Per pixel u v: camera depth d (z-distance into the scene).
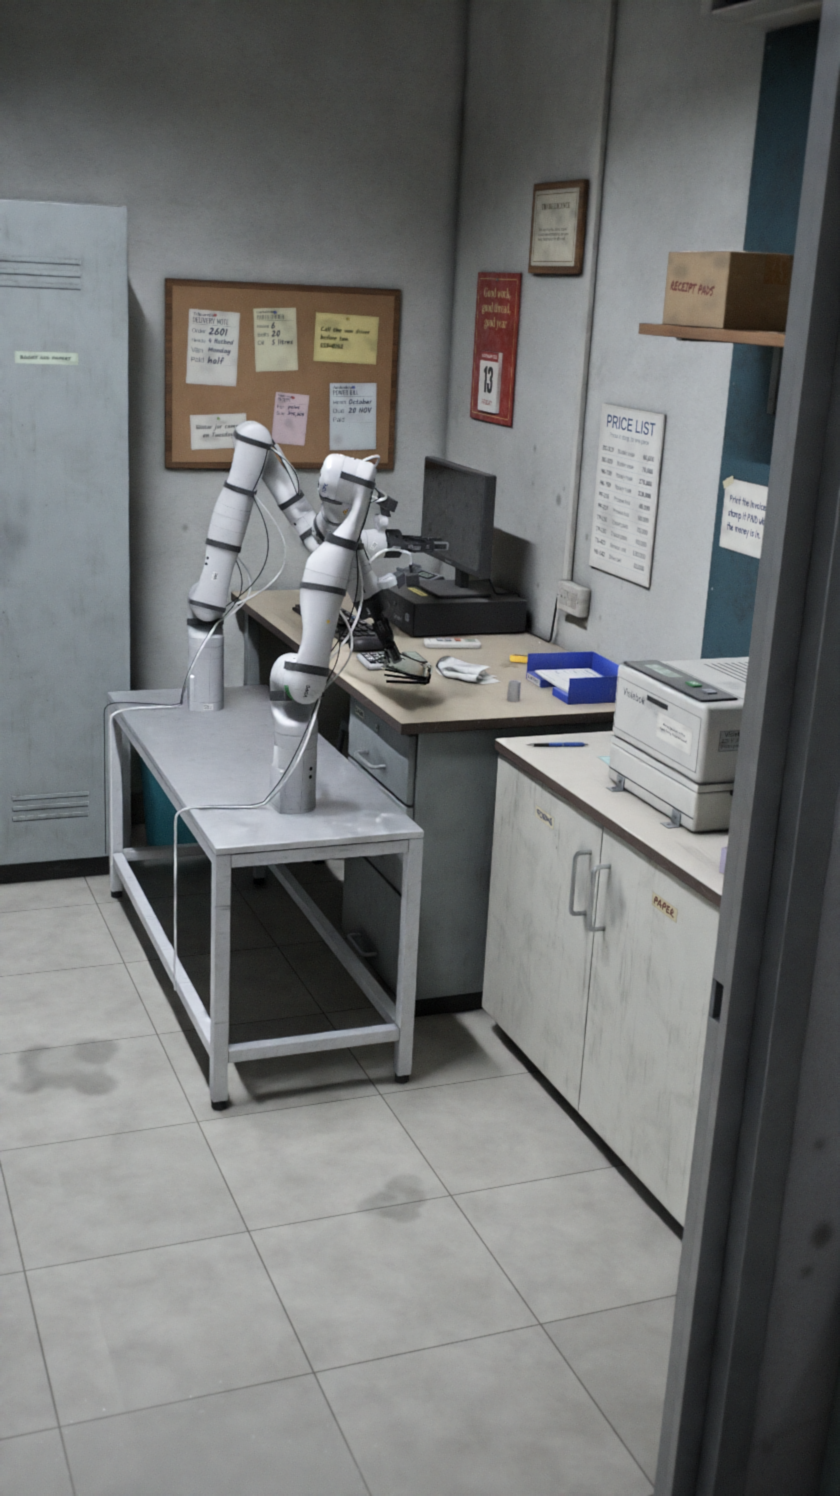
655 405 3.646
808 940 1.410
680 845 2.792
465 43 4.526
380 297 4.633
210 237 4.425
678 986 2.741
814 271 1.247
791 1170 1.495
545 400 4.187
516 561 4.424
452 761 3.473
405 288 4.674
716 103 3.329
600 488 3.906
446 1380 2.447
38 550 4.061
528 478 4.317
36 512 4.031
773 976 1.417
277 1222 2.835
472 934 3.626
